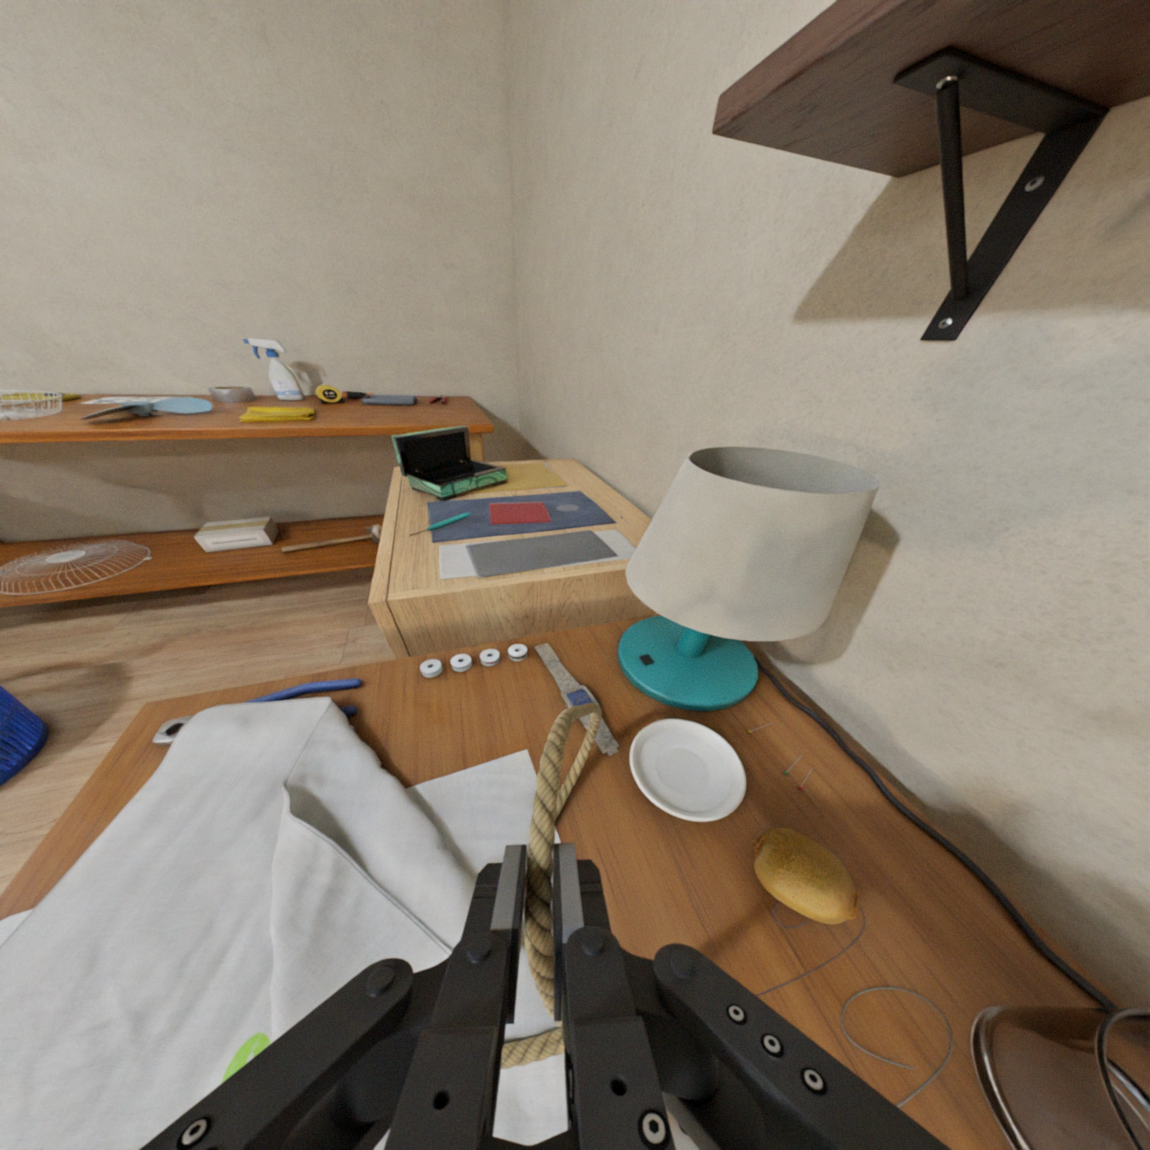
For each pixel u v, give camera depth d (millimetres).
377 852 255
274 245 1128
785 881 232
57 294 1074
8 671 1121
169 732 327
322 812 276
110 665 1156
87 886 237
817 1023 202
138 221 1027
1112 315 204
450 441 785
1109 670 228
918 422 296
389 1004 72
